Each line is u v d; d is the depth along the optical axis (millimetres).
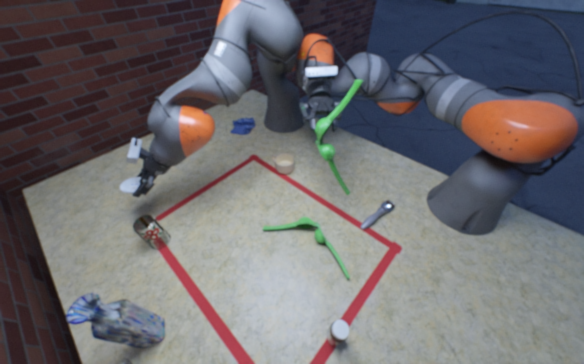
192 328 595
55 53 1327
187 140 614
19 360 725
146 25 1579
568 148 533
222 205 877
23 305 902
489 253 729
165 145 622
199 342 574
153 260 726
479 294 645
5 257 1013
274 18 573
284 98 1102
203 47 1938
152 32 1623
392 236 776
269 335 583
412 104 858
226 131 1229
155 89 1817
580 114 502
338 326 502
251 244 761
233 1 567
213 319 609
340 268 701
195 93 599
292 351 559
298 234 785
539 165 629
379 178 969
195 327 597
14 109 1313
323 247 751
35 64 1291
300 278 682
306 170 1008
